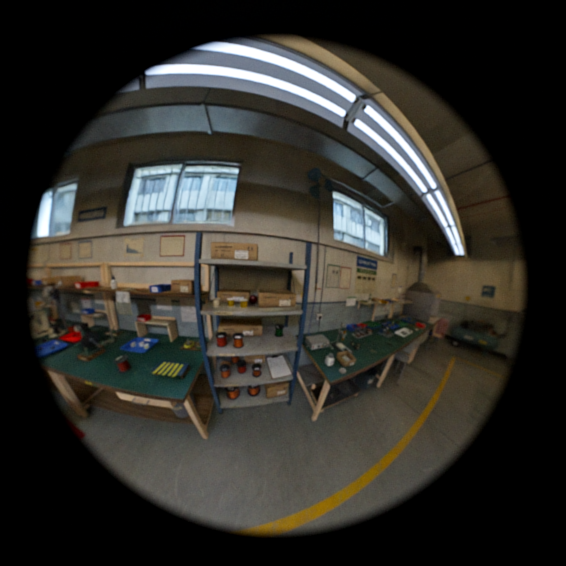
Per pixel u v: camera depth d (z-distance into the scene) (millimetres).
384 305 1477
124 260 775
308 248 778
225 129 556
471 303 1228
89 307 660
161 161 738
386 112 223
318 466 407
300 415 846
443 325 1704
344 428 664
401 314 1938
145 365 538
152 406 577
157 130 407
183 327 1040
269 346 881
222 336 802
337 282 1421
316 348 1050
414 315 1757
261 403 885
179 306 1008
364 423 665
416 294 1751
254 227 1096
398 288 1896
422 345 1676
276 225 1146
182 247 945
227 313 706
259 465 422
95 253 638
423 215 1150
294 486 299
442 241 1596
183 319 1031
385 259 1603
